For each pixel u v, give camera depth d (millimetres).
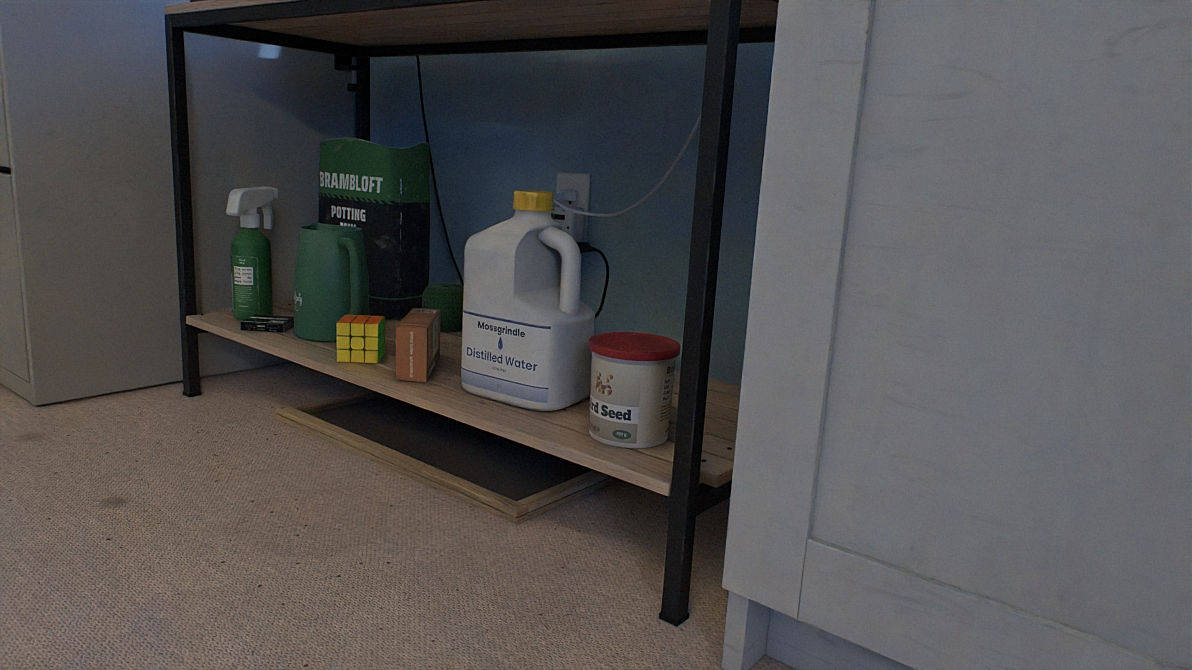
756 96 1110
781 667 739
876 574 611
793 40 599
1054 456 533
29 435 1177
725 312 1183
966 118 540
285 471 1103
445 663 716
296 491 1043
